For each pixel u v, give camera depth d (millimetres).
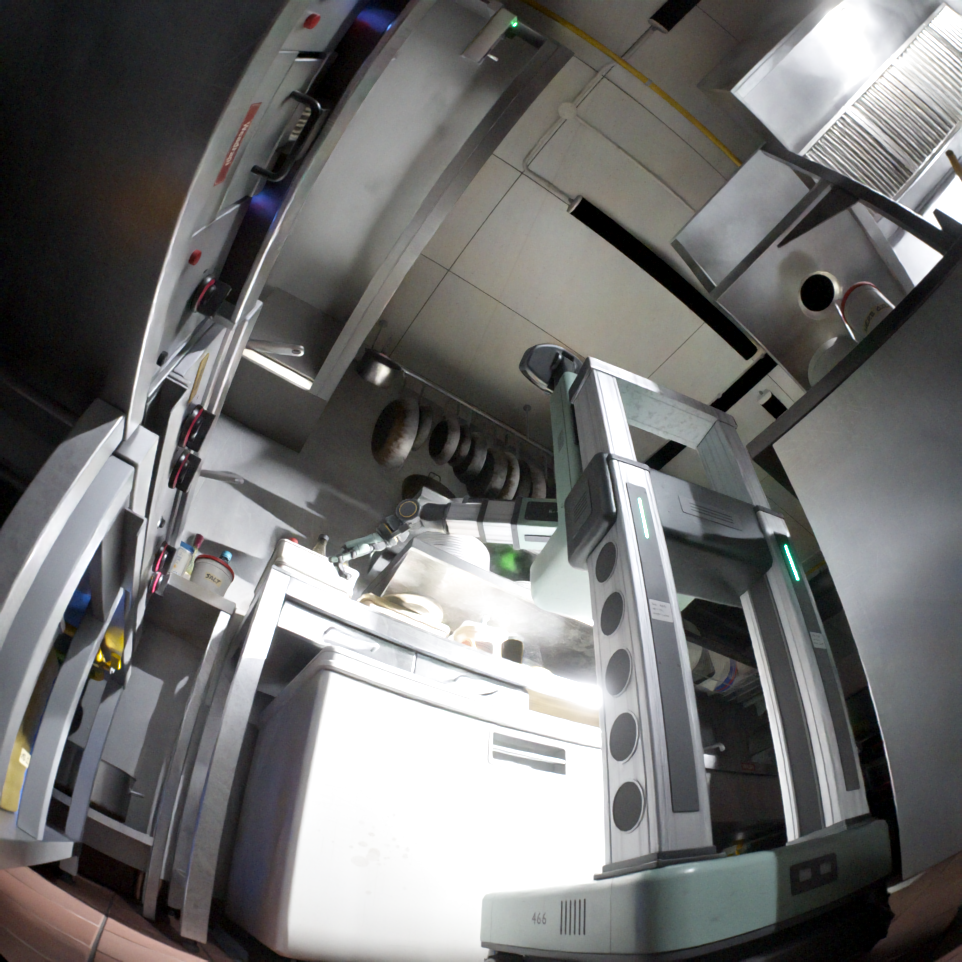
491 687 1350
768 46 1102
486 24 937
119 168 277
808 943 329
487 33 969
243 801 1148
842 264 1125
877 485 608
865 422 664
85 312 359
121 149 266
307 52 367
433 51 1545
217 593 1331
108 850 859
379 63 447
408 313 2646
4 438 410
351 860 755
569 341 2719
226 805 770
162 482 675
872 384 673
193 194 307
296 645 1178
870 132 1315
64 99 221
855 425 681
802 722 689
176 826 1048
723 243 1534
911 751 393
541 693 1497
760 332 1298
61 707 462
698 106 1826
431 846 857
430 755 997
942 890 455
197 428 728
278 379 1945
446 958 689
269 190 557
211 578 1330
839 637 4772
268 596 1118
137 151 270
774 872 408
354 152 1838
